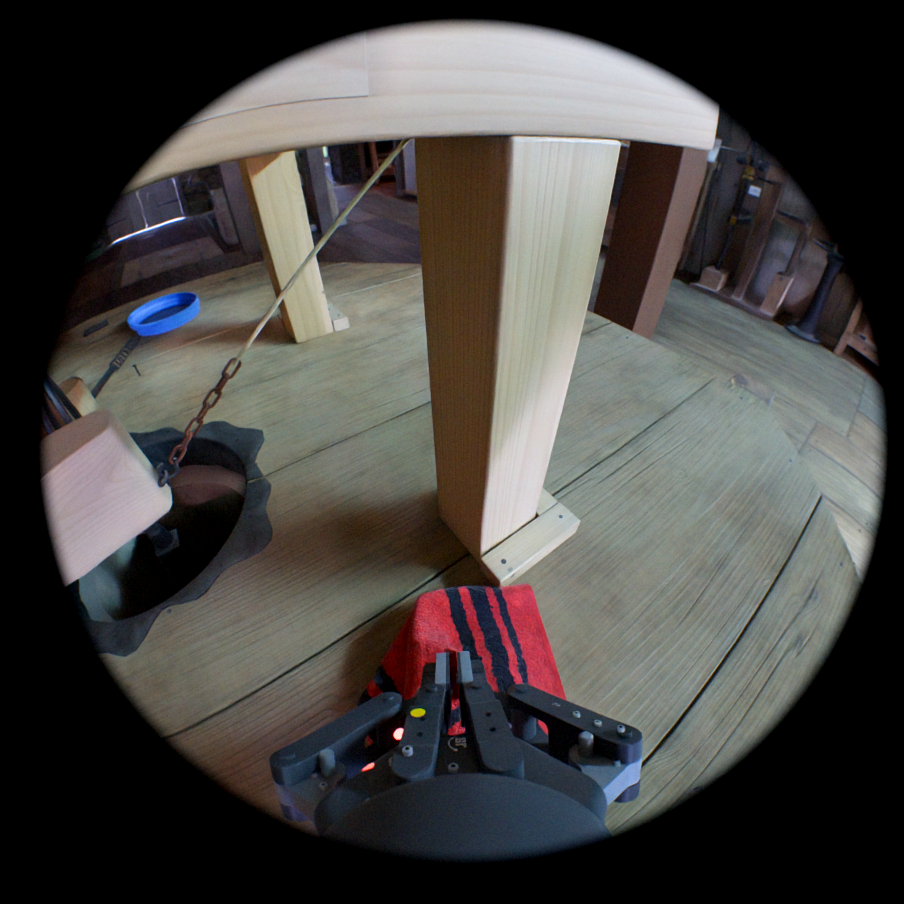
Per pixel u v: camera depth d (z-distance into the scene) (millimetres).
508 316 200
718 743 267
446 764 105
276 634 341
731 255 2508
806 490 467
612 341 749
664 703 297
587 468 500
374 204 4526
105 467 311
